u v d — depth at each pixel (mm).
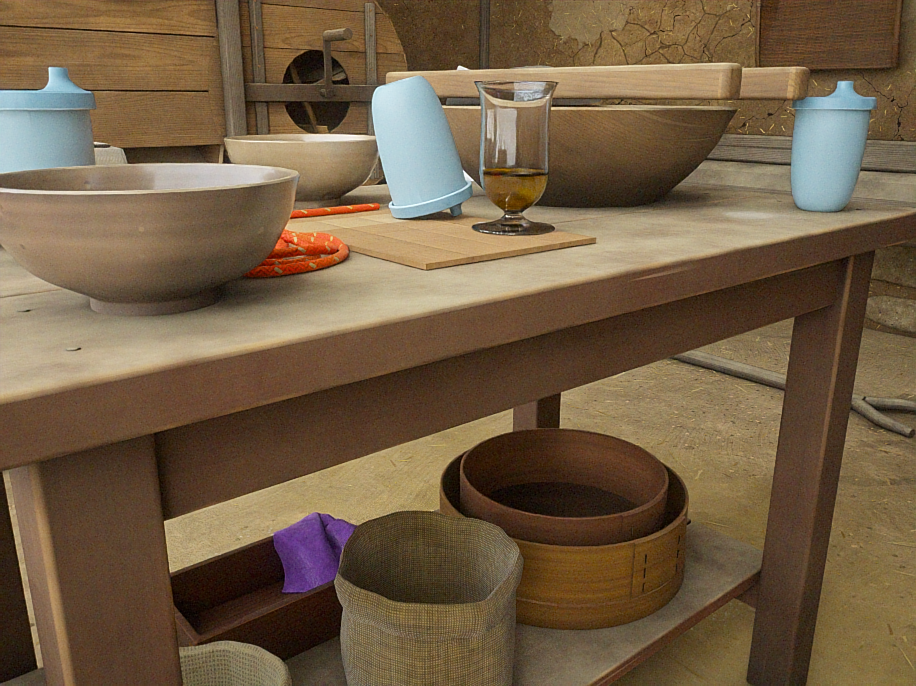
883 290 2557
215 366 358
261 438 429
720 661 1061
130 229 359
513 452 1091
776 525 945
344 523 940
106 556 376
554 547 844
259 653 640
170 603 404
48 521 355
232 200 377
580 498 1114
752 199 910
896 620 1146
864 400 1897
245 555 903
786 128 2712
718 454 1680
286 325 397
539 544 848
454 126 816
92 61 1983
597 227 706
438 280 497
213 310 425
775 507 942
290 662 817
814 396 879
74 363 339
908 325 2507
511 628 744
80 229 356
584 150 762
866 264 844
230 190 374
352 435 469
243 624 775
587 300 515
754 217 771
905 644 1096
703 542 1043
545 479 1116
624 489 1072
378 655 696
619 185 803
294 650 823
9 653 790
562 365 578
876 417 1824
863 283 850
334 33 2246
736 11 2768
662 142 768
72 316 411
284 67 2309
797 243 677
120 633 389
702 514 1437
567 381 586
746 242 636
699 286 595
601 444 1081
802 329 875
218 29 2150
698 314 678
